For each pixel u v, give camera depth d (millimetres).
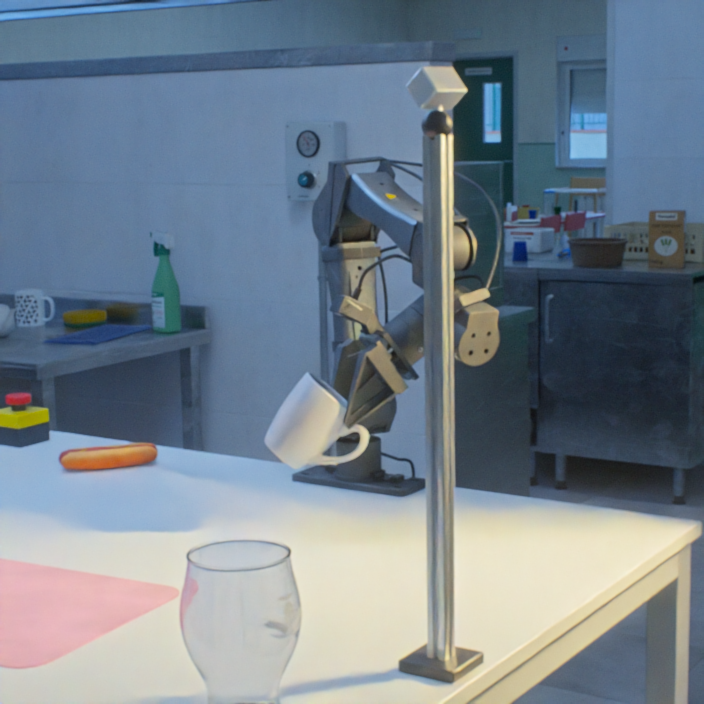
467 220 1791
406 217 1803
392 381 1738
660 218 5235
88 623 1470
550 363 5425
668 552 1716
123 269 4087
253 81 3752
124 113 4002
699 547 4755
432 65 3484
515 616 1473
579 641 1533
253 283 3846
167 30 11732
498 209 4041
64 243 4195
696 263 5407
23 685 1313
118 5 7273
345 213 1956
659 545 1711
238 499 1958
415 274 1783
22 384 4372
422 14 14866
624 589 1632
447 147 1259
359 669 1337
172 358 4036
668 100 5770
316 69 3642
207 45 12186
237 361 3913
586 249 5339
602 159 14142
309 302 3757
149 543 1757
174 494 1991
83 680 1323
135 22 11395
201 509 1910
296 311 3784
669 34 5729
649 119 5824
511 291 5470
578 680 3640
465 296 1724
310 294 3752
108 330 3847
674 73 5741
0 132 4270
